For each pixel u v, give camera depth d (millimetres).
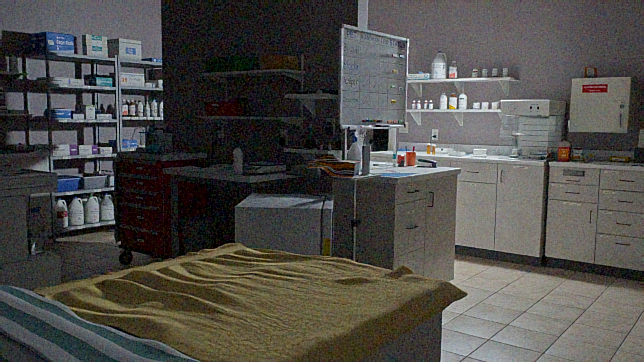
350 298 1119
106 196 6633
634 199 4552
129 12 6688
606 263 4713
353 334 945
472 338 3396
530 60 5480
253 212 2699
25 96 5829
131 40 6312
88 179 6002
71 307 1062
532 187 4956
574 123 5033
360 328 967
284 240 2706
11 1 5654
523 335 3452
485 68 5750
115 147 6355
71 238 5981
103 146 6555
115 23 6558
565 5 5254
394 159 4193
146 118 6464
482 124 5815
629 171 4558
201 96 4902
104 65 6490
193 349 863
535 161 4931
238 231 2712
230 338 911
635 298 4196
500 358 3117
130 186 4773
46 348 783
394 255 3543
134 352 778
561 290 4370
